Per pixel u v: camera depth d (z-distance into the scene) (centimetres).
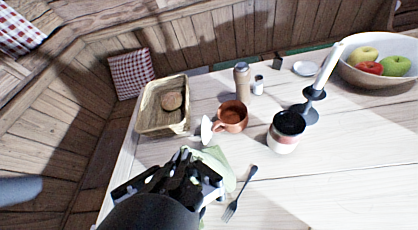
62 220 73.6
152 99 63.1
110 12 96.7
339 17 102.4
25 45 66.2
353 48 53.4
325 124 44.4
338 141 40.8
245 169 41.6
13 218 59.5
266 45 115.0
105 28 102.8
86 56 106.5
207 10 94.8
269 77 60.8
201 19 99.9
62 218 73.6
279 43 114.2
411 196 31.4
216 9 96.0
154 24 99.4
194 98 62.8
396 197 31.8
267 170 40.3
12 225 58.9
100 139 100.8
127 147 54.9
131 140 56.5
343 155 38.6
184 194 13.7
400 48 47.5
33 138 70.5
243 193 38.2
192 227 10.6
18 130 66.5
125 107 115.4
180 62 122.7
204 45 113.0
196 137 51.2
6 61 68.1
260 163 41.7
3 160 60.6
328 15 101.2
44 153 72.9
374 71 43.3
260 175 39.9
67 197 77.4
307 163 39.2
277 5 95.7
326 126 44.0
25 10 80.0
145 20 97.1
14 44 61.7
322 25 105.8
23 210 62.5
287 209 34.5
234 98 58.1
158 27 102.5
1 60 66.6
